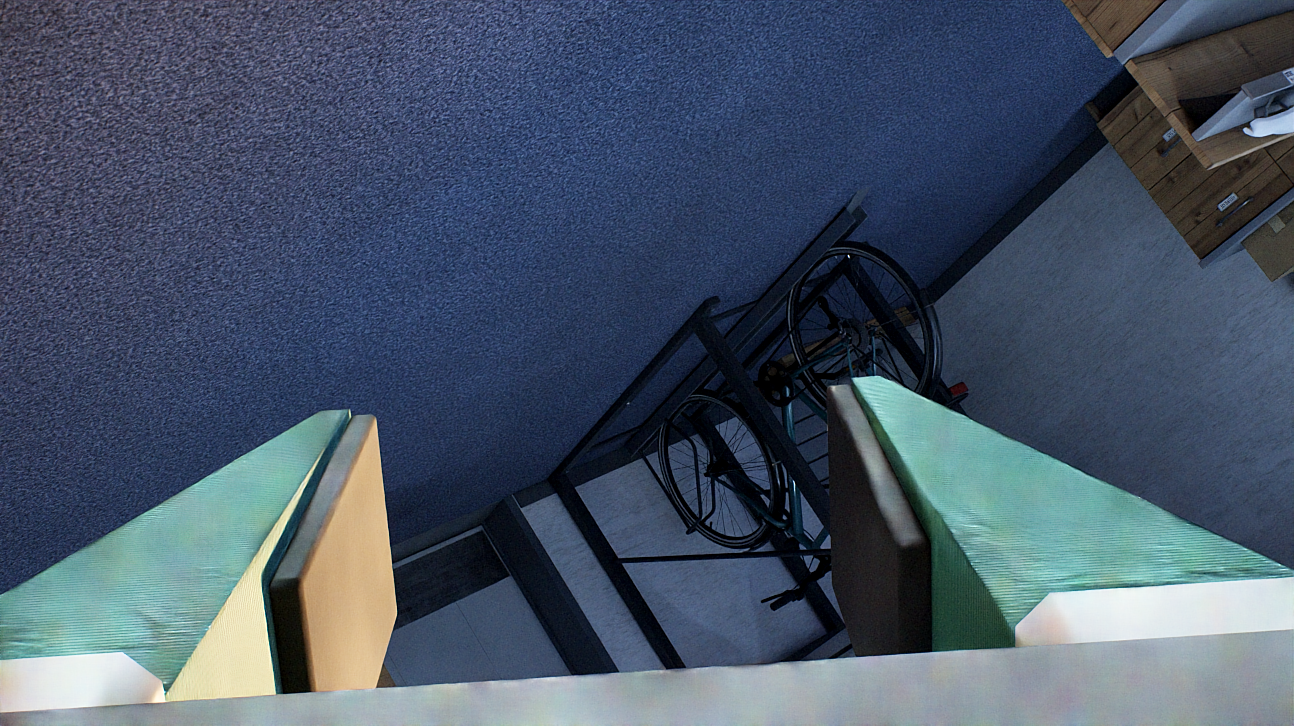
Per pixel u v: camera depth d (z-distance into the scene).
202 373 3.765
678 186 4.491
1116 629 0.066
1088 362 7.150
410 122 3.260
